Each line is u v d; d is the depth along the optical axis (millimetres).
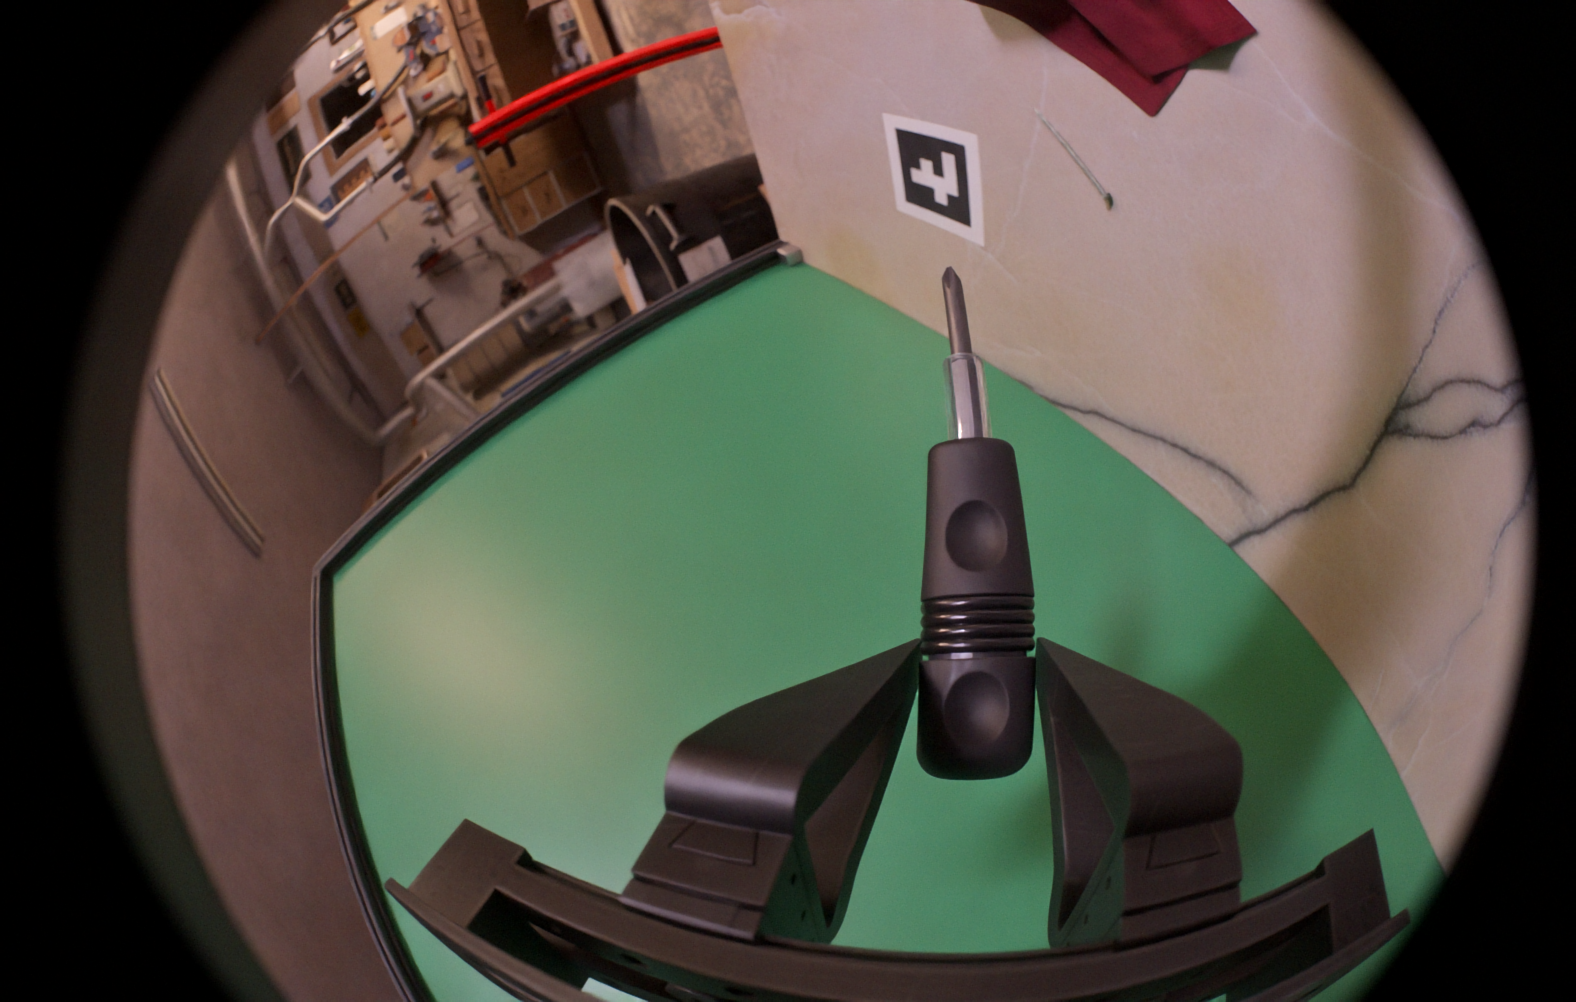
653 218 1400
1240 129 118
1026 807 238
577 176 3768
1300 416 187
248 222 1432
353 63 1751
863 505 369
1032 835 228
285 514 1999
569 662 344
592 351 528
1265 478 232
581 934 56
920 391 420
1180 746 59
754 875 62
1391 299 85
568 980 67
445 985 199
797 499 383
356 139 3719
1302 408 183
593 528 408
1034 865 218
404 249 3572
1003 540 124
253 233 1533
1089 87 180
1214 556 285
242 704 1041
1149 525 311
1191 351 244
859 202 427
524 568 400
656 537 390
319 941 639
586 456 459
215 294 1337
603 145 3370
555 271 4232
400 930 225
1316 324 148
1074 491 339
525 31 1910
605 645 346
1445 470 80
